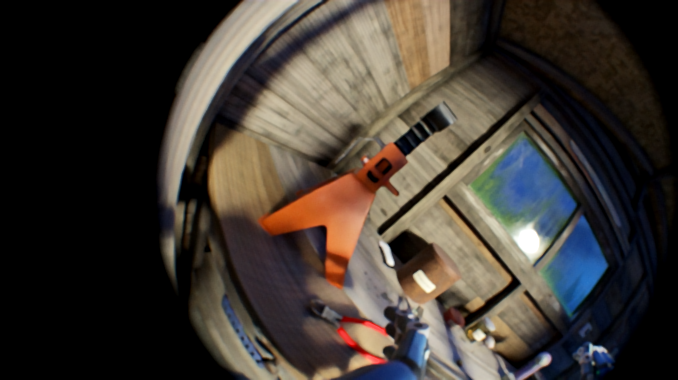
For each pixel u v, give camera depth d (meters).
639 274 0.412
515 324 0.576
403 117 0.777
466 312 0.626
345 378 0.051
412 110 0.772
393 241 0.713
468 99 0.742
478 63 0.762
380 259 0.522
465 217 0.661
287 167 0.405
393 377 0.061
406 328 0.146
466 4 0.399
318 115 0.499
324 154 0.683
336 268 0.281
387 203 0.731
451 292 0.648
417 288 0.460
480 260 0.647
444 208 0.700
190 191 0.210
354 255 0.417
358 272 0.373
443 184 0.661
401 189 0.733
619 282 0.464
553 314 0.505
